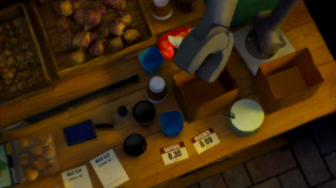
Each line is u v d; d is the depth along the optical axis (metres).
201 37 1.498
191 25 2.069
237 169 2.792
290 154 2.809
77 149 1.964
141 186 1.933
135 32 2.008
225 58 1.514
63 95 2.009
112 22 1.965
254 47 2.009
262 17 1.911
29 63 2.008
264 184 2.774
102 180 1.936
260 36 1.912
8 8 1.998
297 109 1.994
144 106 1.890
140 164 1.950
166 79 2.022
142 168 1.947
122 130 1.979
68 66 2.025
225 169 2.591
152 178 1.939
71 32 2.012
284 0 1.729
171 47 2.017
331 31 2.745
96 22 1.977
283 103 1.923
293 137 2.531
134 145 1.859
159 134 1.975
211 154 1.958
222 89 2.011
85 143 1.968
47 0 2.066
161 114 1.888
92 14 1.966
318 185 2.774
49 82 1.938
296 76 2.021
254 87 2.007
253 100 2.002
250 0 2.086
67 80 2.022
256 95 2.006
